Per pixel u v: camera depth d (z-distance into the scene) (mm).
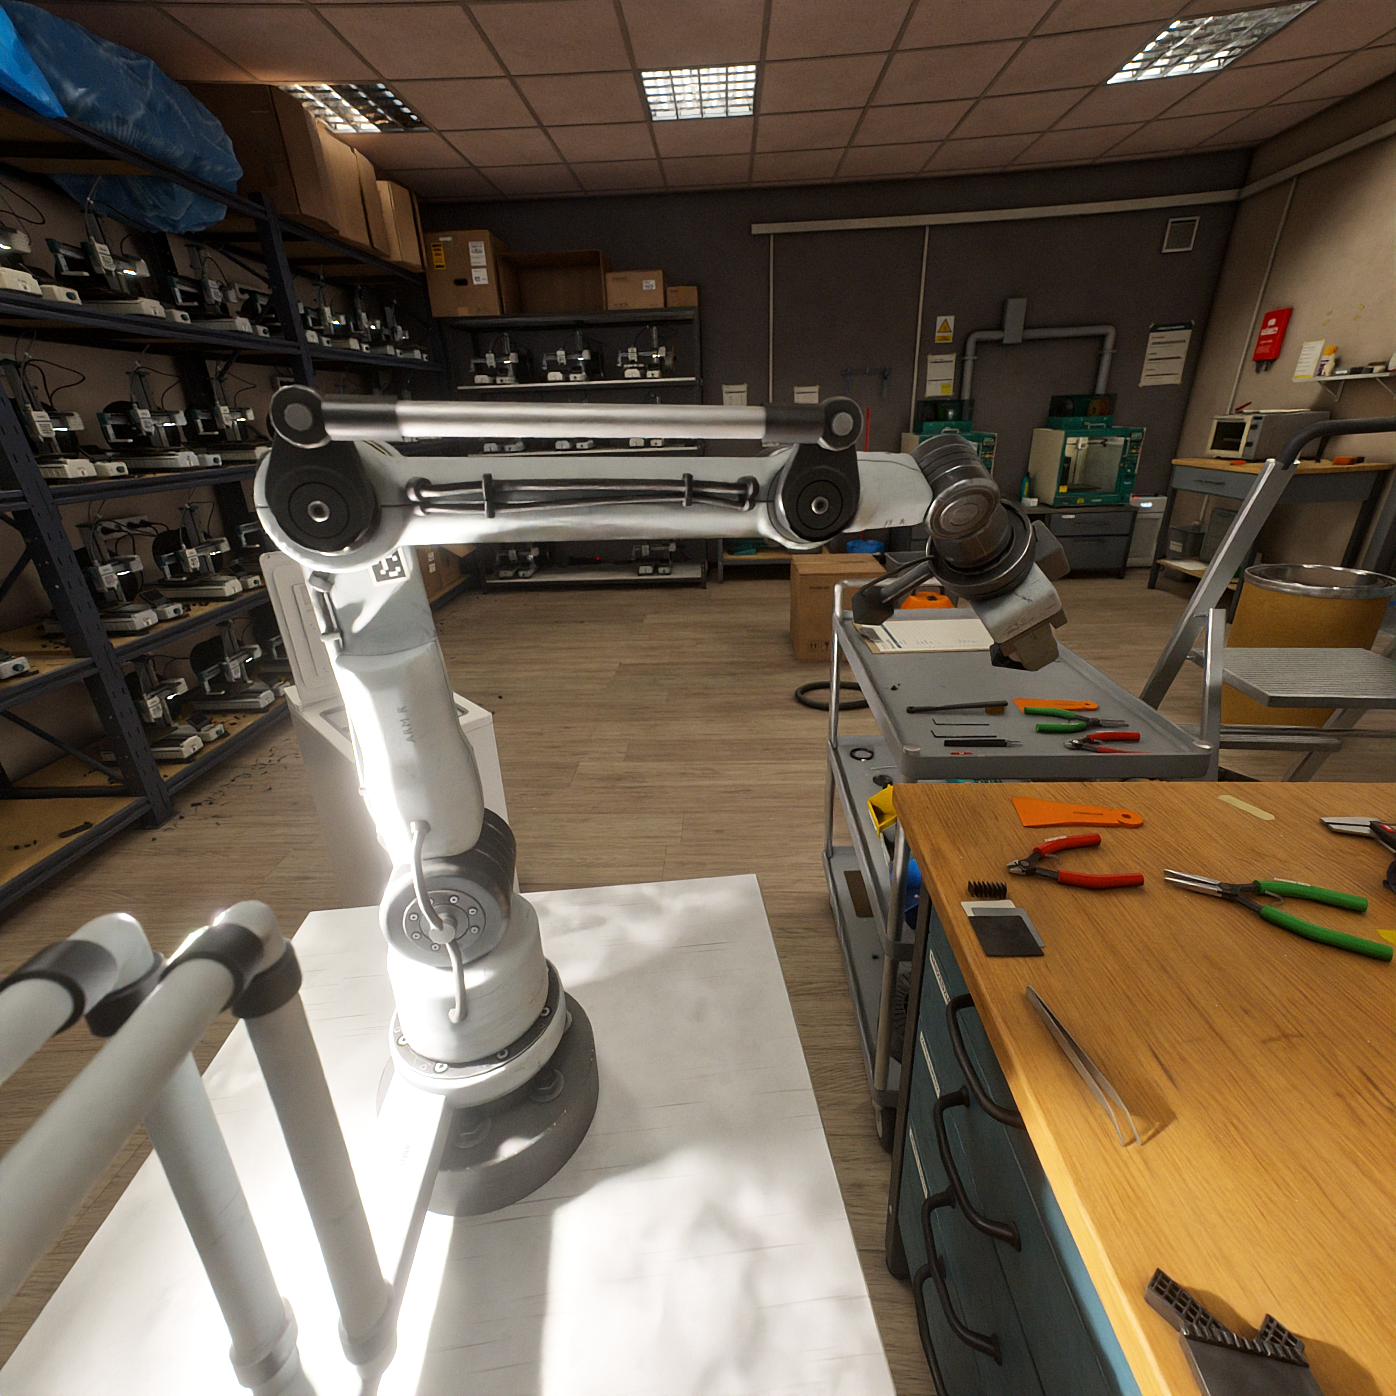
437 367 4930
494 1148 454
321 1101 268
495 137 3950
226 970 210
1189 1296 375
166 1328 419
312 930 716
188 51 3086
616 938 691
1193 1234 410
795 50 3118
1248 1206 424
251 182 3185
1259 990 566
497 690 3584
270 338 3129
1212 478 4316
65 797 2712
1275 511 4588
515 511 357
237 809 2575
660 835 2330
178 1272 443
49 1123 155
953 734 1110
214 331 2797
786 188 4995
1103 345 5263
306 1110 263
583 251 4611
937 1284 725
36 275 2235
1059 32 3127
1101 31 3152
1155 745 1054
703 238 5131
